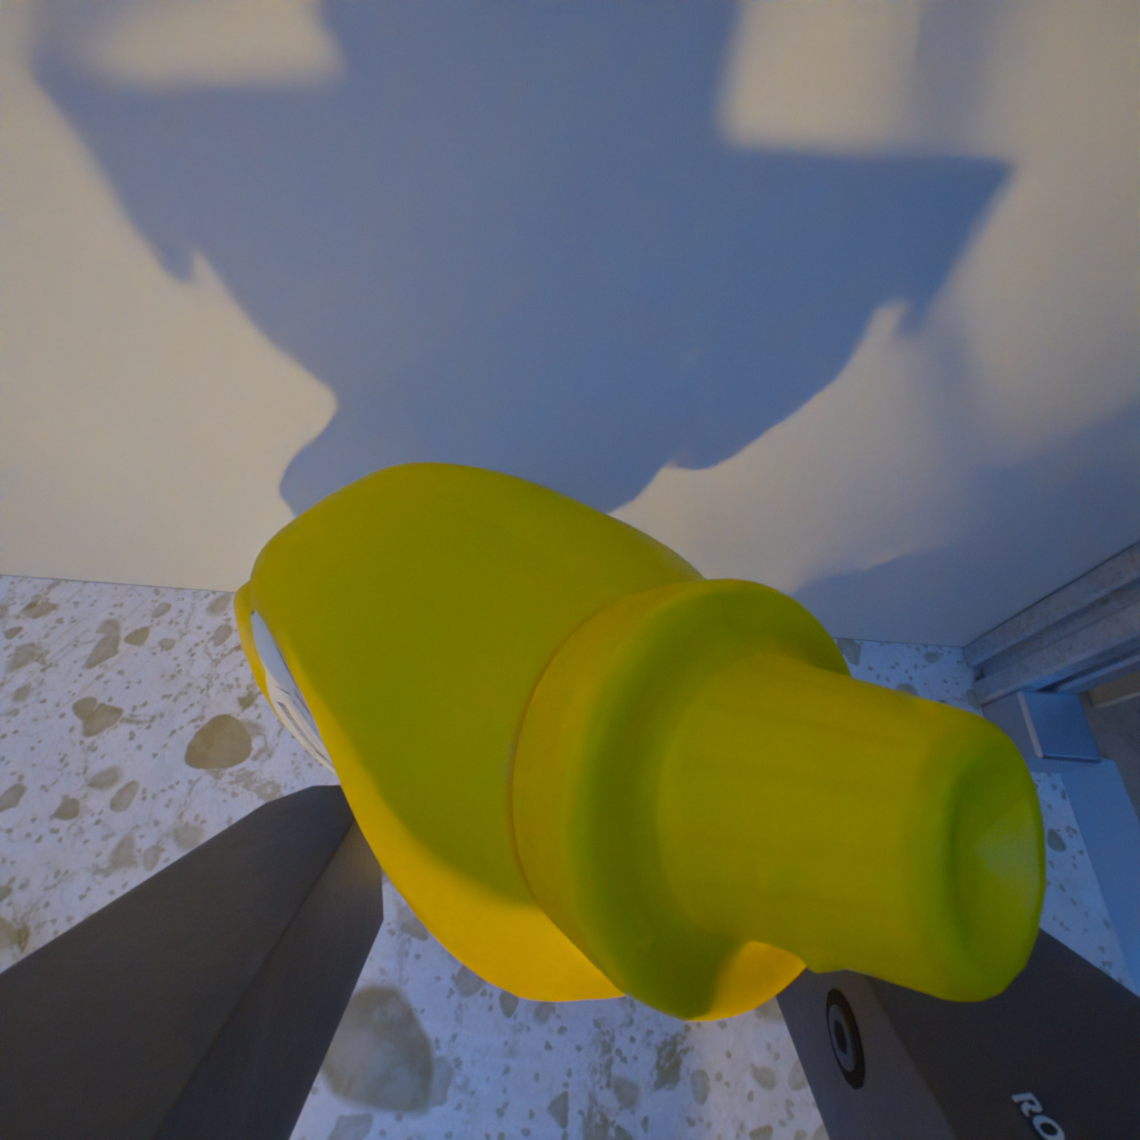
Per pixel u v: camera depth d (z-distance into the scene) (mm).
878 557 222
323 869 72
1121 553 208
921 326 134
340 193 116
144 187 118
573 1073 202
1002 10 88
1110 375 143
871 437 166
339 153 110
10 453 199
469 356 150
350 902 81
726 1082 203
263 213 121
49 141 112
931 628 274
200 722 255
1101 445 164
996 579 231
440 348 148
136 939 62
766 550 223
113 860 228
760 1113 199
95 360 160
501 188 113
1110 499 184
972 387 148
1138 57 92
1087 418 155
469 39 94
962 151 104
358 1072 200
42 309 146
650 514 207
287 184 115
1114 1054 52
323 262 129
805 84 96
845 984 63
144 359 158
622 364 149
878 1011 56
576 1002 212
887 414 158
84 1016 53
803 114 100
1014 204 111
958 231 115
